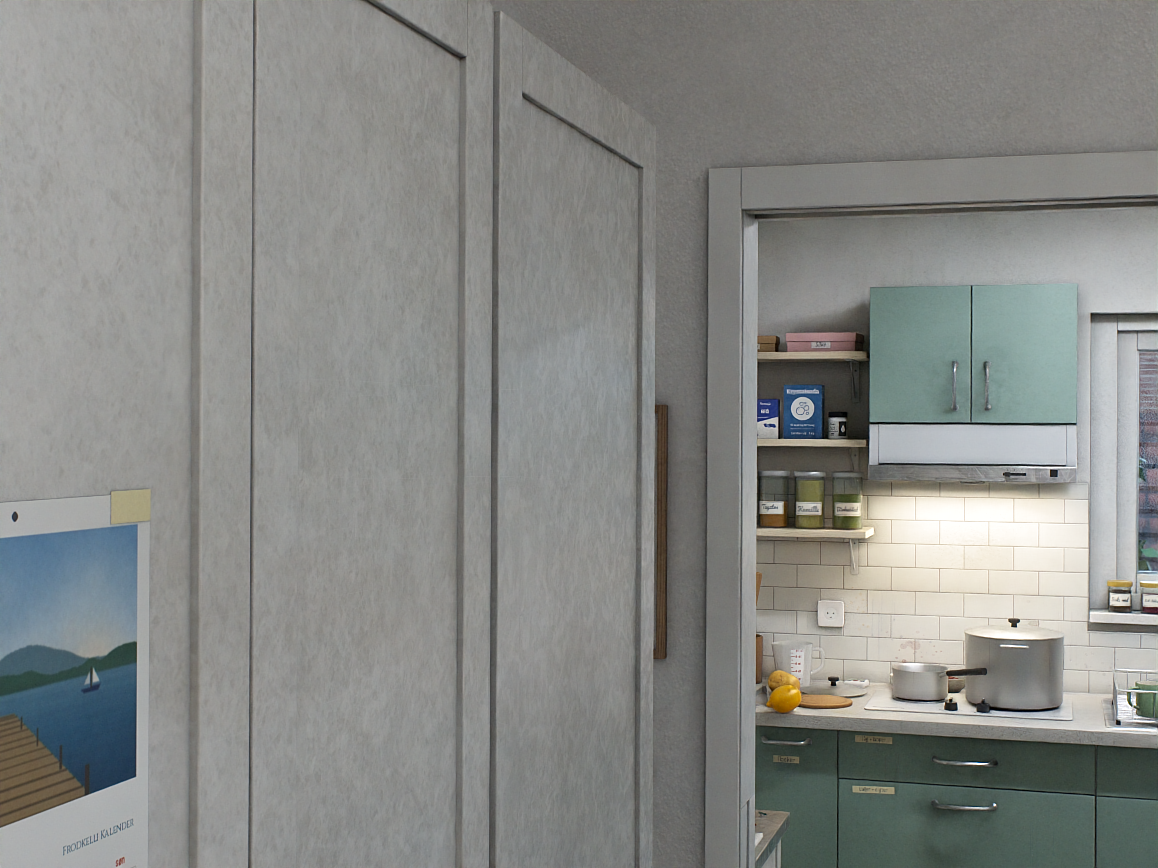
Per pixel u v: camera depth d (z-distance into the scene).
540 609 1.632
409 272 1.300
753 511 2.602
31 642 0.823
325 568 1.154
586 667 1.791
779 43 2.501
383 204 1.249
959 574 5.065
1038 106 2.391
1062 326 4.689
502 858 1.503
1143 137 2.349
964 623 5.060
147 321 0.928
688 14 2.542
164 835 0.948
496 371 1.489
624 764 1.950
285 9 1.075
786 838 4.643
